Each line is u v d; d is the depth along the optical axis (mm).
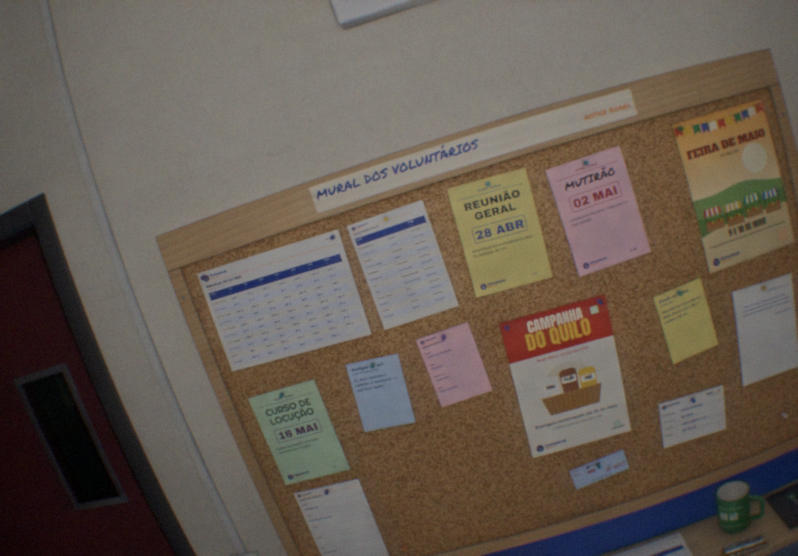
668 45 1071
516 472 1257
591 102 1088
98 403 1570
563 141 1108
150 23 1142
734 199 1104
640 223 1131
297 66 1141
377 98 1142
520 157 1127
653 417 1209
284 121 1164
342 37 1123
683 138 1090
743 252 1123
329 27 1120
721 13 1045
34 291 1520
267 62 1143
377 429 1259
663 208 1122
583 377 1202
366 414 1254
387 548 1320
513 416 1231
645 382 1195
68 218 1241
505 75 1113
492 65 1112
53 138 1207
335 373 1243
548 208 1142
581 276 1163
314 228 1186
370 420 1256
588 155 1115
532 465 1251
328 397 1255
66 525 1678
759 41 1047
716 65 1049
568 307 1176
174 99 1171
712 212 1113
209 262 1217
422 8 1100
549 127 1105
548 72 1105
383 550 1320
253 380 1261
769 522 1139
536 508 1271
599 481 1247
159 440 1330
